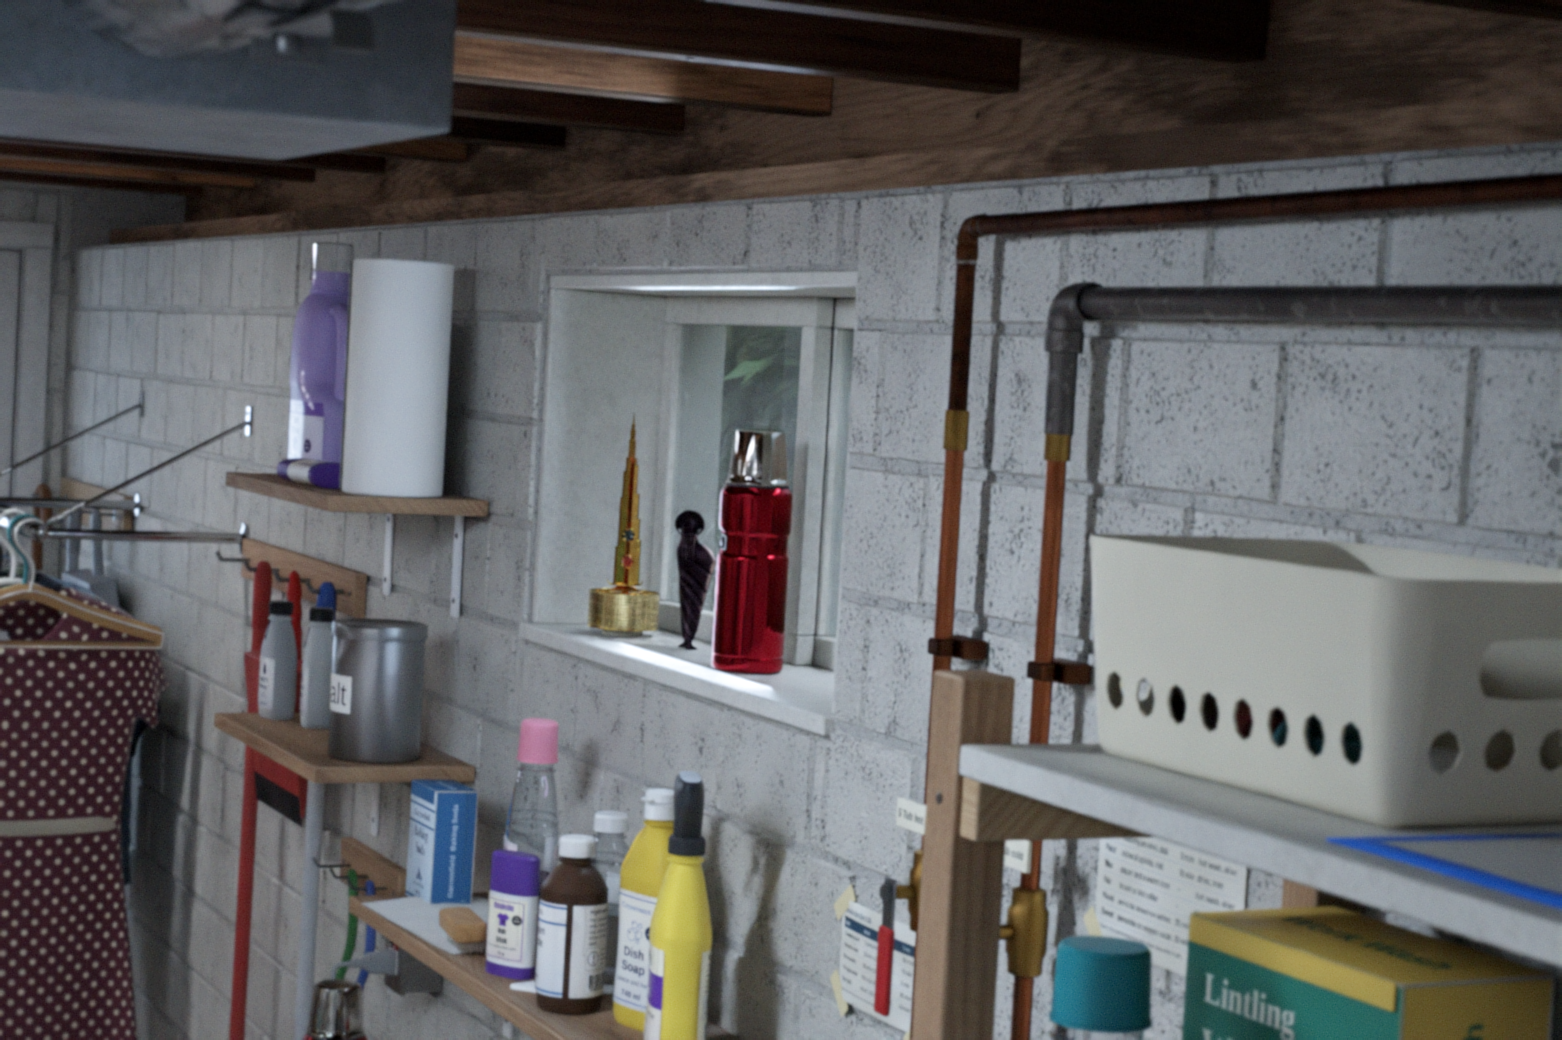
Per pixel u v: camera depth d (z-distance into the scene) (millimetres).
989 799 1673
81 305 5617
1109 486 2129
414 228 3671
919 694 2384
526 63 2911
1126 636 1632
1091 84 2579
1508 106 1826
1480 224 1741
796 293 2876
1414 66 2154
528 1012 2737
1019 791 1618
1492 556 1723
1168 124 2461
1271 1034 1648
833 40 2611
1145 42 2283
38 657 4462
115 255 5324
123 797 4682
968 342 2265
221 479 4541
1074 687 2158
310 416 3602
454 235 3525
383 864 3649
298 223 4430
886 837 2429
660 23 2536
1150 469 2069
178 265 4860
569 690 3122
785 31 2589
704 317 3185
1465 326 1751
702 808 2540
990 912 1702
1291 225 1920
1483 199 1674
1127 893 2071
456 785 3254
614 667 2988
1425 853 1359
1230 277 1984
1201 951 1711
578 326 3244
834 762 2524
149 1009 4890
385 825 3707
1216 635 1553
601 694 3038
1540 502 1684
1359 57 2217
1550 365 1680
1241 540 1729
